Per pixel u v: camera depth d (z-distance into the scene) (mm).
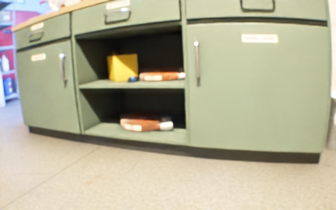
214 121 1027
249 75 924
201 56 979
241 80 942
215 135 1040
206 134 1055
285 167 962
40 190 858
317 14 748
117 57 1277
